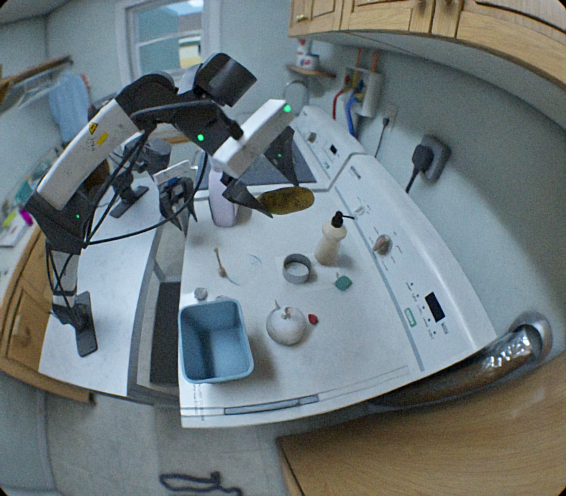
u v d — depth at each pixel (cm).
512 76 14.0
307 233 73.7
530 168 27.7
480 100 35.7
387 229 60.5
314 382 44.2
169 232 195.2
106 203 76.1
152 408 100.3
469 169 47.2
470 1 8.5
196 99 21.0
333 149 90.1
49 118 104.2
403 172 77.6
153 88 18.2
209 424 36.2
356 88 85.7
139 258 61.2
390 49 55.9
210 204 66.8
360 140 104.5
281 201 34.6
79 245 26.0
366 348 49.6
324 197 87.4
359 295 59.5
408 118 67.3
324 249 61.2
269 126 19.8
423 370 41.9
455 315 38.2
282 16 113.4
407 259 53.0
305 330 48.3
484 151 40.4
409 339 47.9
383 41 41.5
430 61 46.6
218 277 60.6
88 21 64.0
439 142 54.6
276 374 45.0
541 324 25.7
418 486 13.3
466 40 13.5
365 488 18.5
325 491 21.0
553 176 21.6
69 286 32.6
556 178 20.8
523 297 32.7
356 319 54.8
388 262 58.8
